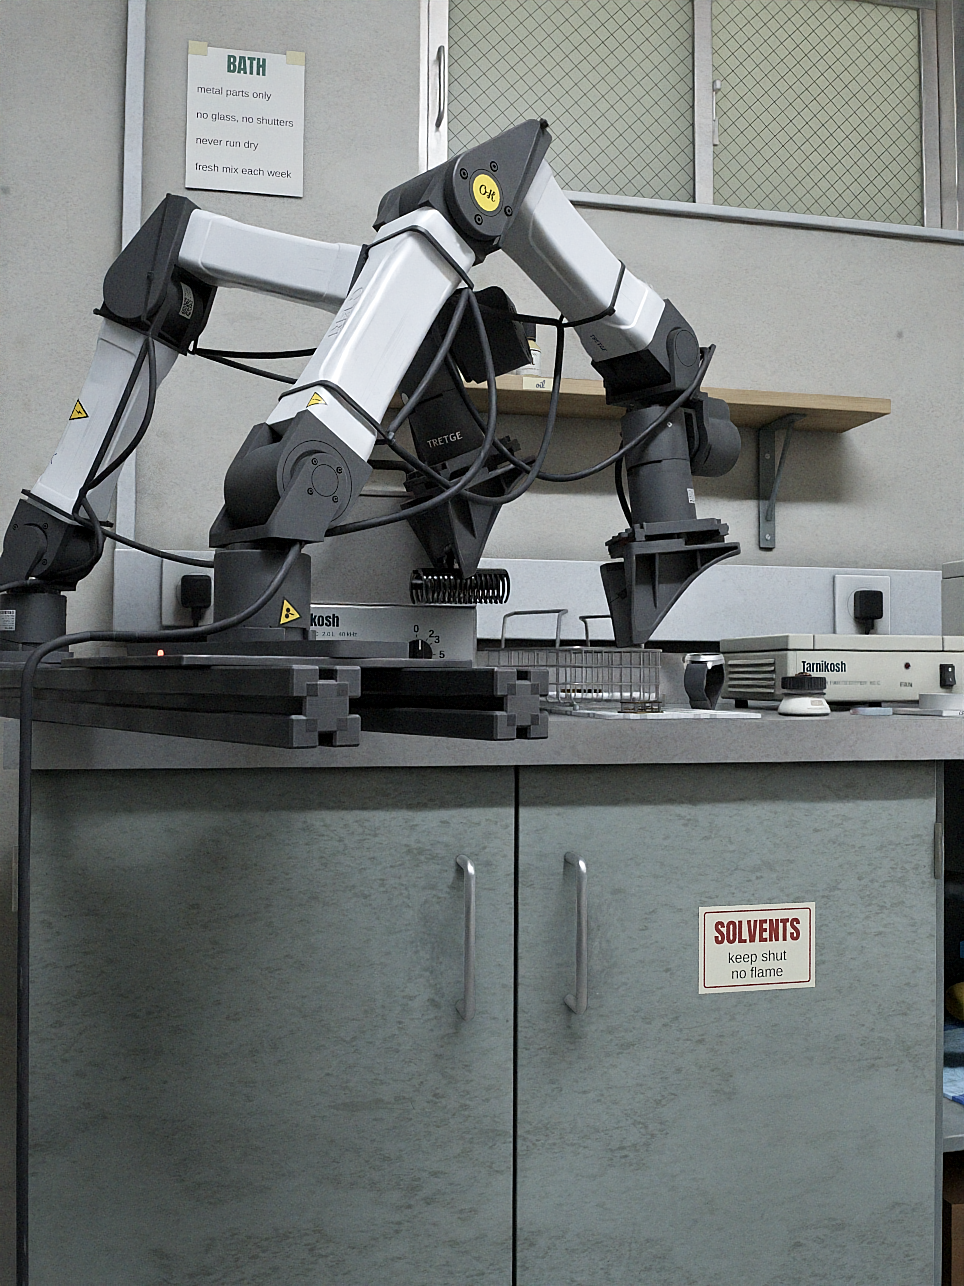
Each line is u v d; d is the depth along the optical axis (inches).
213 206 57.46
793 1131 38.97
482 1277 36.64
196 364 57.08
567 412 59.63
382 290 30.77
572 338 61.14
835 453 64.11
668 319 38.57
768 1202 38.72
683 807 38.47
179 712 25.13
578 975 36.07
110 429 41.26
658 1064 38.04
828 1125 39.24
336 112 58.87
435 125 63.65
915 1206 39.84
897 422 64.96
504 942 37.09
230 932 35.34
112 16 56.68
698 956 38.43
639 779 38.18
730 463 41.61
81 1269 34.15
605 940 37.79
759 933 38.89
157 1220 34.64
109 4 56.67
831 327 64.28
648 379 39.27
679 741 37.58
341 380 29.63
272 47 58.28
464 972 35.39
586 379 55.89
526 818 37.35
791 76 70.00
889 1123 39.72
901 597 62.65
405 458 31.20
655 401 40.95
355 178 58.98
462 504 39.21
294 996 35.68
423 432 39.50
